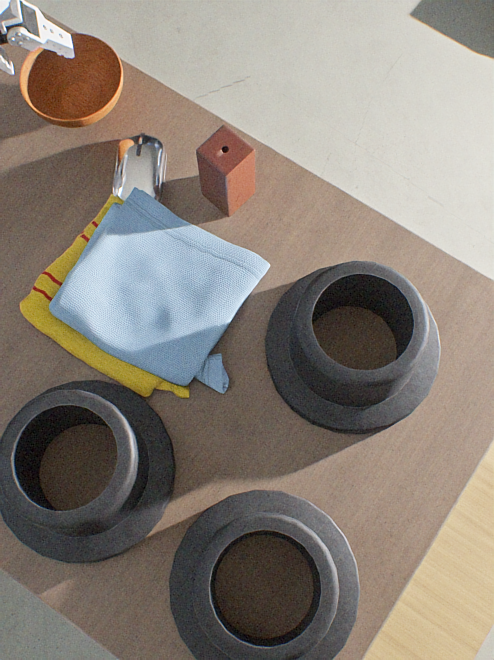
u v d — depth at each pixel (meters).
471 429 0.840
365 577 0.798
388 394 0.808
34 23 0.819
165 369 0.837
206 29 1.706
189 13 1.719
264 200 0.923
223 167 0.824
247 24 1.708
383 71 1.667
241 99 1.654
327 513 0.817
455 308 0.879
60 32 0.842
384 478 0.827
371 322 0.877
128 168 0.909
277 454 0.836
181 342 0.849
